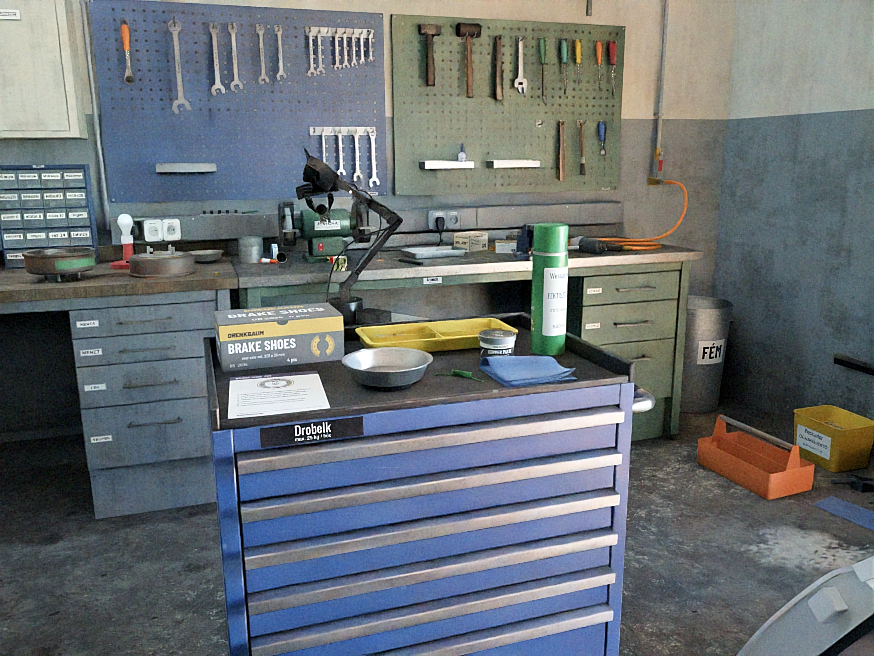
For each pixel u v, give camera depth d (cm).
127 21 292.0
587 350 133.1
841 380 334.9
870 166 312.0
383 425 108.7
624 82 368.4
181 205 315.3
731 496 286.5
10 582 232.5
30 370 310.6
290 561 106.4
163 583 231.2
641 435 344.0
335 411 105.8
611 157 372.9
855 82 315.7
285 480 105.8
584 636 129.9
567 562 125.1
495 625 123.2
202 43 302.4
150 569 239.3
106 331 254.9
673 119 381.8
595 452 121.5
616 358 124.0
